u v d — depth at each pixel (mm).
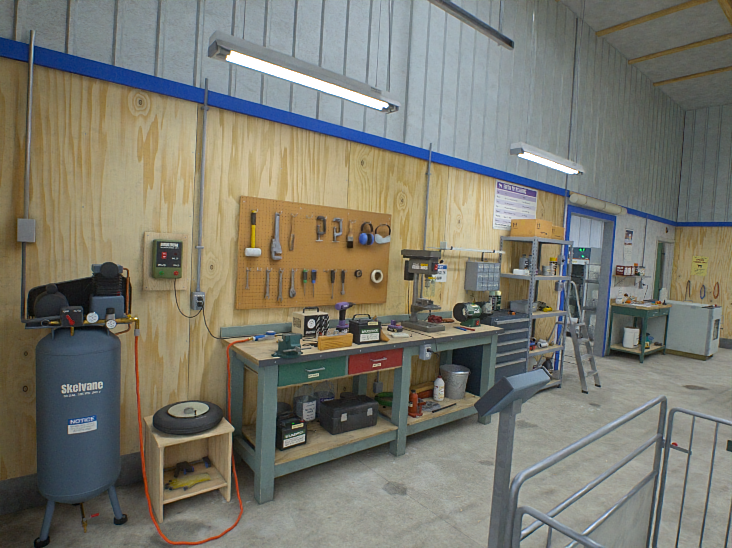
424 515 2453
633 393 4980
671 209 8559
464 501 2615
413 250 3637
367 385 3738
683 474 3057
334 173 3345
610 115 6400
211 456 2695
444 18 3978
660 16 5319
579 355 4984
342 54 3300
